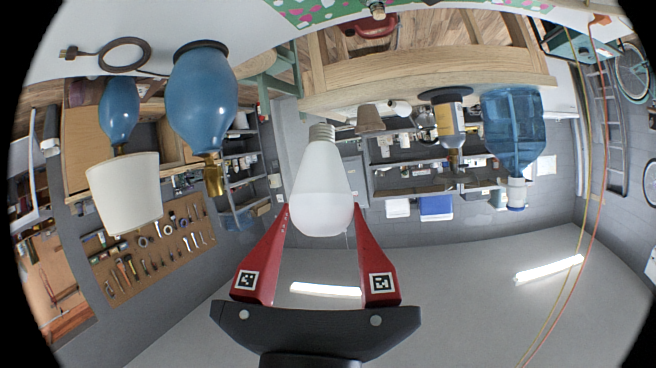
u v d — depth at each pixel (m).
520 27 0.334
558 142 1.854
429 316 1.572
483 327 1.209
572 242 1.549
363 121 0.675
